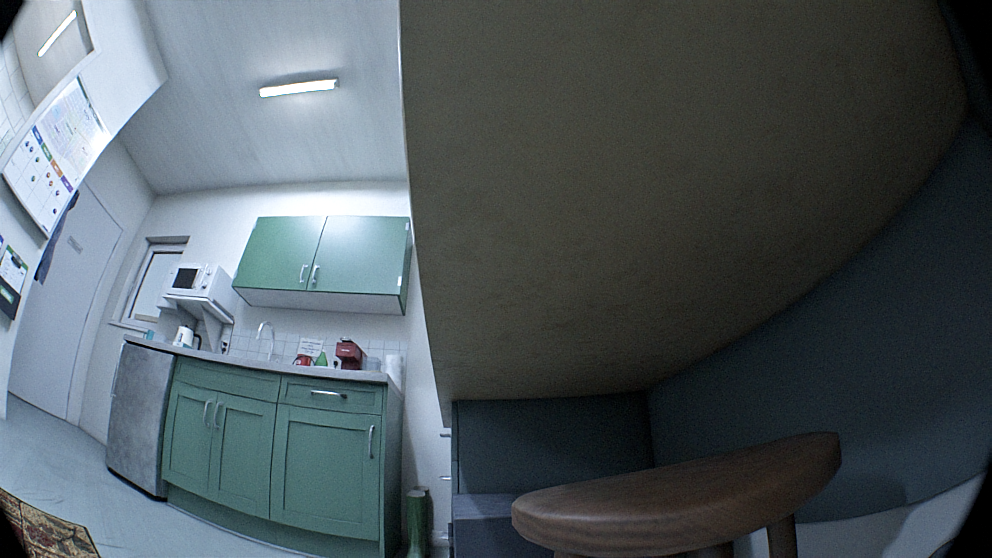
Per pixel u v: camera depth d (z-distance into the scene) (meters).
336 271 1.945
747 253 0.310
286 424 1.230
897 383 0.195
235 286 1.799
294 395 1.312
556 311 0.418
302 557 0.936
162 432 1.031
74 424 1.040
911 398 0.158
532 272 0.336
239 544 0.833
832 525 0.250
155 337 1.395
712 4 0.108
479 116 0.183
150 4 0.878
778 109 0.154
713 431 0.637
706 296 0.401
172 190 2.484
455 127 0.190
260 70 1.707
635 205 0.250
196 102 1.756
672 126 0.183
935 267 0.140
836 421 0.307
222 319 1.874
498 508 0.513
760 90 0.146
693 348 0.617
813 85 0.128
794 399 0.419
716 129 0.180
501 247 0.298
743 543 0.468
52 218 0.657
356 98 2.060
